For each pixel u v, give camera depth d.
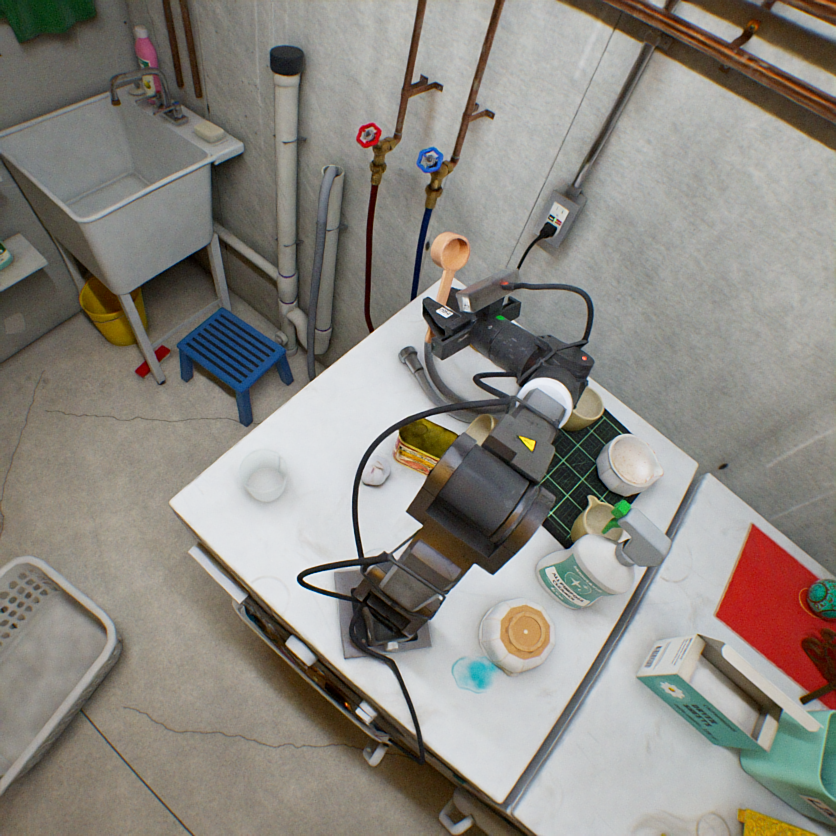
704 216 0.779
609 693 0.726
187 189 1.396
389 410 0.913
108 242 1.300
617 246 0.931
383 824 1.357
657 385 1.079
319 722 1.478
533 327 1.223
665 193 0.799
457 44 0.854
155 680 1.454
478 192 1.063
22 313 1.815
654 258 0.894
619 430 0.971
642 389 1.115
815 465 0.915
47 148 1.453
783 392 0.874
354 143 1.193
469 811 0.956
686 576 0.843
